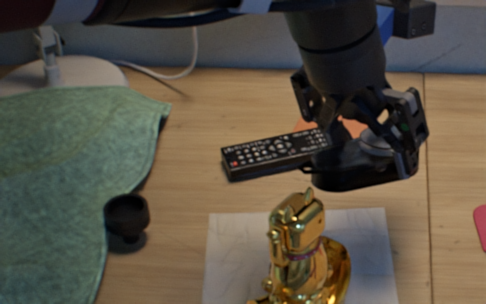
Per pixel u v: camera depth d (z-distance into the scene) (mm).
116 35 1298
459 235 1027
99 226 1019
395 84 1288
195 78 1292
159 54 1315
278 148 1119
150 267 972
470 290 956
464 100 1258
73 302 919
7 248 981
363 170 893
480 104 1250
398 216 1052
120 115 1117
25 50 1313
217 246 1002
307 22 782
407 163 892
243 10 529
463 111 1235
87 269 957
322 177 890
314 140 1133
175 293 941
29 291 919
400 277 970
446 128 1201
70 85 1217
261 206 1062
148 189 1083
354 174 891
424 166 1132
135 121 1113
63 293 927
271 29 1290
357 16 787
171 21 530
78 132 1148
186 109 1226
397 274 974
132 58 1320
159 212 1048
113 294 937
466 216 1055
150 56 1317
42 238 999
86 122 1156
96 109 1173
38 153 1118
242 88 1272
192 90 1265
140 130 1109
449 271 979
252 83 1283
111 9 470
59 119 1148
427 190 1098
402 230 1032
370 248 1005
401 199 1078
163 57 1318
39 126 1135
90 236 1004
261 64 1323
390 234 1026
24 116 1153
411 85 1287
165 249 997
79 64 1271
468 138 1183
